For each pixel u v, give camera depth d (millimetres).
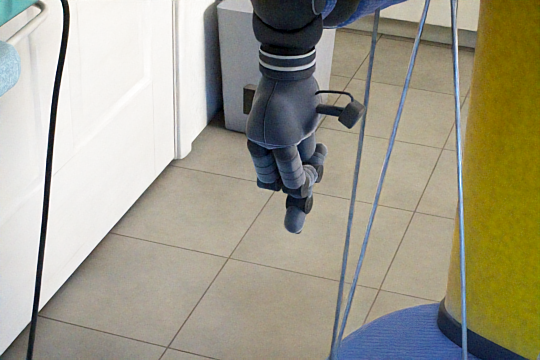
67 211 2063
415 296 2107
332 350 1575
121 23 2146
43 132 1922
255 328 2011
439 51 3120
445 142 2648
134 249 2222
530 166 1483
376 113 2771
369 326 1729
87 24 2009
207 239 2260
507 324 1609
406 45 3149
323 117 2745
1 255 1852
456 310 1678
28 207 1914
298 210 1291
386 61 3048
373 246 2253
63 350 1940
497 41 1453
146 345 1960
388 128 2703
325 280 2146
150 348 1953
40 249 1036
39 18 968
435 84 2929
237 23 2514
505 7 1425
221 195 2411
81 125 2072
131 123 2271
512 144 1491
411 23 3177
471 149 1556
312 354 1950
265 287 2122
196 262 2188
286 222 1294
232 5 2600
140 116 2309
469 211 1593
